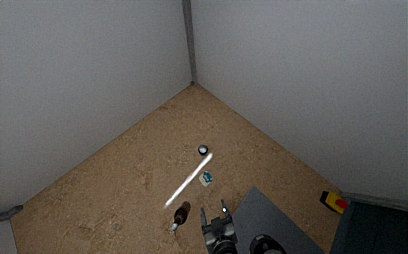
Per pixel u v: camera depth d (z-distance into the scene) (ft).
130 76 1.833
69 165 2.056
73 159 2.038
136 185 2.047
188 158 2.277
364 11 0.796
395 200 1.484
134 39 1.554
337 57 1.029
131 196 1.971
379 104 1.039
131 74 1.825
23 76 1.095
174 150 2.343
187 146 2.386
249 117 2.563
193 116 2.714
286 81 1.480
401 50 0.796
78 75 1.375
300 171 2.215
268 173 2.186
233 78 2.109
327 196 1.941
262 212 1.881
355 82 1.053
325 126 1.512
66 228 1.766
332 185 2.118
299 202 1.987
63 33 1.104
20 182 1.657
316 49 1.089
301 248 1.696
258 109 2.189
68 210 1.866
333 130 1.474
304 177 2.168
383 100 1.006
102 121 1.977
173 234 1.763
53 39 1.085
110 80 1.661
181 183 2.077
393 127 1.074
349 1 0.811
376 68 0.920
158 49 1.884
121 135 2.462
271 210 1.896
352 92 1.112
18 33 0.943
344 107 1.234
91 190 1.998
